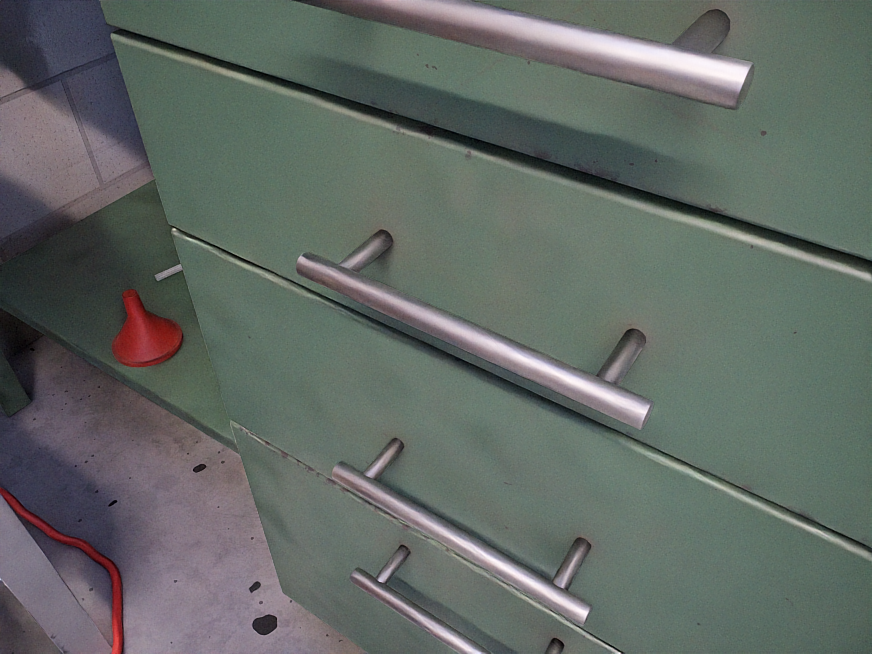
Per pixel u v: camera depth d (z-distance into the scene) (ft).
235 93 1.165
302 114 1.105
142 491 3.370
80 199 4.022
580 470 1.227
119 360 2.972
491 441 1.328
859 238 0.742
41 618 2.413
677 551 1.206
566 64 0.659
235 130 1.222
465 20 0.690
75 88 3.756
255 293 1.502
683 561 1.213
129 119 4.095
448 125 0.958
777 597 1.132
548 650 1.609
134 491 3.371
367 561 2.007
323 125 1.093
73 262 3.489
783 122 0.719
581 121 0.844
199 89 1.212
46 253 3.544
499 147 0.963
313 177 1.178
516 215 0.984
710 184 0.799
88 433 3.627
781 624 1.164
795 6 0.657
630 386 1.048
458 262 1.101
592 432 1.151
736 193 0.788
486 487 1.430
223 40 1.109
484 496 1.454
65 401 3.786
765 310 0.852
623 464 1.154
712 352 0.932
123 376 2.947
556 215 0.945
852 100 0.674
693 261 0.868
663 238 0.873
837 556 1.010
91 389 3.848
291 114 1.119
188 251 1.557
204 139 1.287
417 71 0.936
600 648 1.542
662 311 0.939
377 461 1.466
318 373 1.555
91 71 3.795
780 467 0.978
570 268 0.986
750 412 0.955
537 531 1.417
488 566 1.304
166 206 1.497
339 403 1.579
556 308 1.043
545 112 0.864
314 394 1.619
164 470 3.458
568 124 0.856
